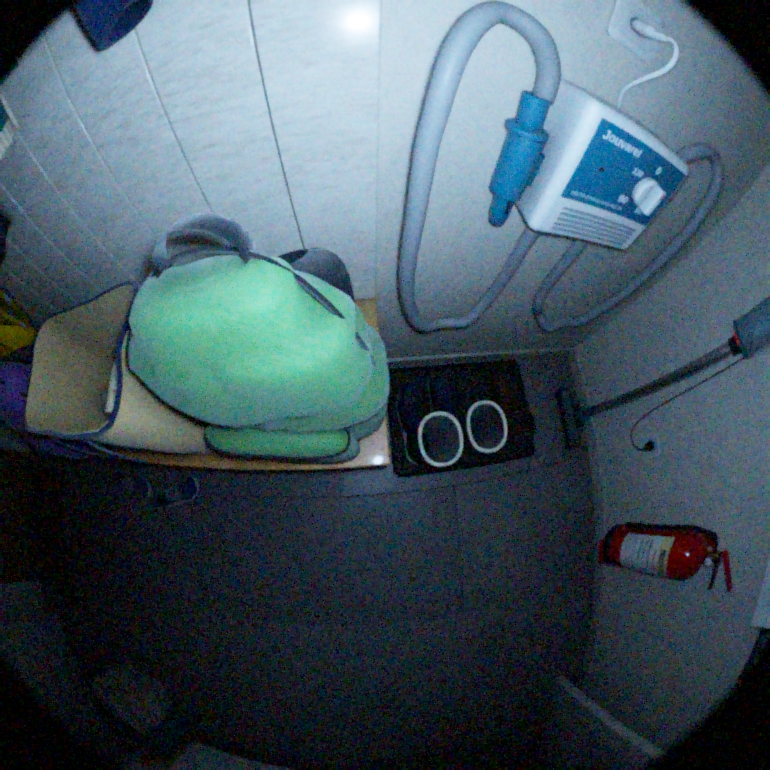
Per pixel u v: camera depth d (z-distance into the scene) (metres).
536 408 0.978
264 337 0.175
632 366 0.691
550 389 1.006
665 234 0.354
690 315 0.426
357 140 0.257
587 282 0.569
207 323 0.156
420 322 0.531
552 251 0.472
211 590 0.699
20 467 0.635
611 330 0.783
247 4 0.069
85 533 0.675
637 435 0.660
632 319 0.671
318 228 0.391
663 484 0.511
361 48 0.145
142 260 0.357
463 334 0.831
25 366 0.225
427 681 0.591
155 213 0.281
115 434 0.215
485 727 0.437
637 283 0.397
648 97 0.113
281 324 0.175
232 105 0.179
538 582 0.739
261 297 0.159
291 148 0.254
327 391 0.227
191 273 0.162
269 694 0.524
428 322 0.573
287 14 0.093
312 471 0.888
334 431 0.312
